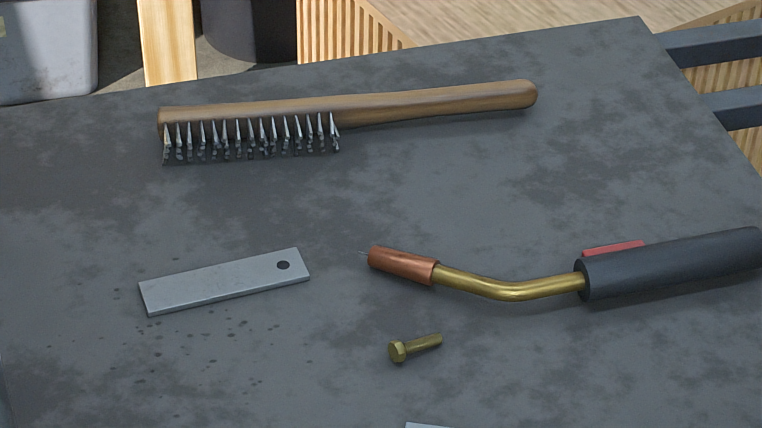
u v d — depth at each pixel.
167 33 2.401
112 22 2.797
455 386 0.891
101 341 0.911
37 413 0.864
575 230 1.005
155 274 0.960
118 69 2.678
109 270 0.961
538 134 1.088
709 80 1.841
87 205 1.011
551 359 0.910
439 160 1.060
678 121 1.105
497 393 0.887
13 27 2.461
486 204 1.024
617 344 0.922
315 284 0.957
